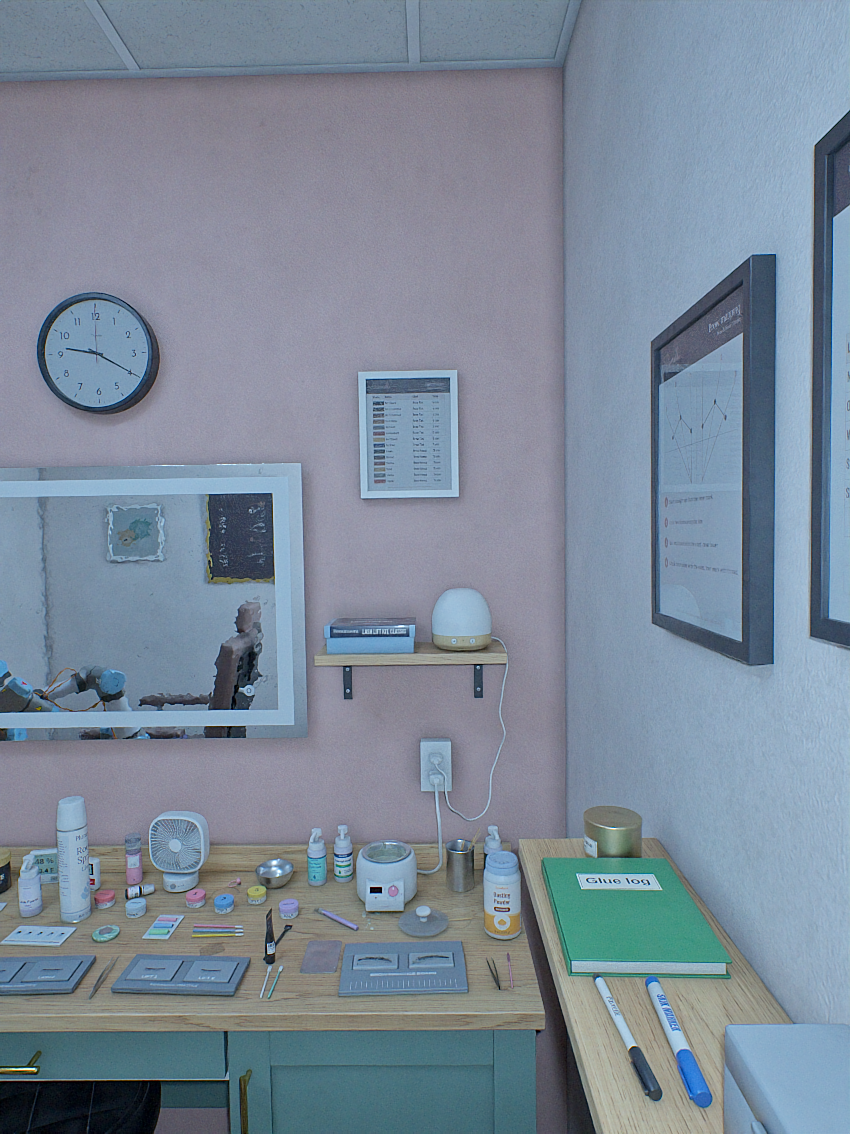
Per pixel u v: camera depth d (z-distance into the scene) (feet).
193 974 4.064
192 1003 3.887
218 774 5.410
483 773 5.379
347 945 4.354
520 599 5.304
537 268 5.172
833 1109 1.332
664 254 2.980
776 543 2.054
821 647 1.826
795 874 1.974
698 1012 2.029
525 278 5.177
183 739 5.400
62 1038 3.894
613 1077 1.793
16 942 4.475
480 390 5.225
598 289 4.129
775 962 2.098
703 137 2.547
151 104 5.151
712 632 2.371
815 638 1.853
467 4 4.496
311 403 5.249
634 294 3.418
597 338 4.171
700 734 2.658
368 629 4.841
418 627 5.326
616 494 3.799
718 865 2.508
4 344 5.260
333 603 5.326
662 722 3.095
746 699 2.265
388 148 5.142
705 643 2.411
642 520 3.343
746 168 2.210
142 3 4.445
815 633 1.720
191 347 5.240
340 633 4.845
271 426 5.262
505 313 5.193
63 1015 3.813
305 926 4.631
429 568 5.301
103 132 5.166
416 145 5.138
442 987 3.940
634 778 3.538
